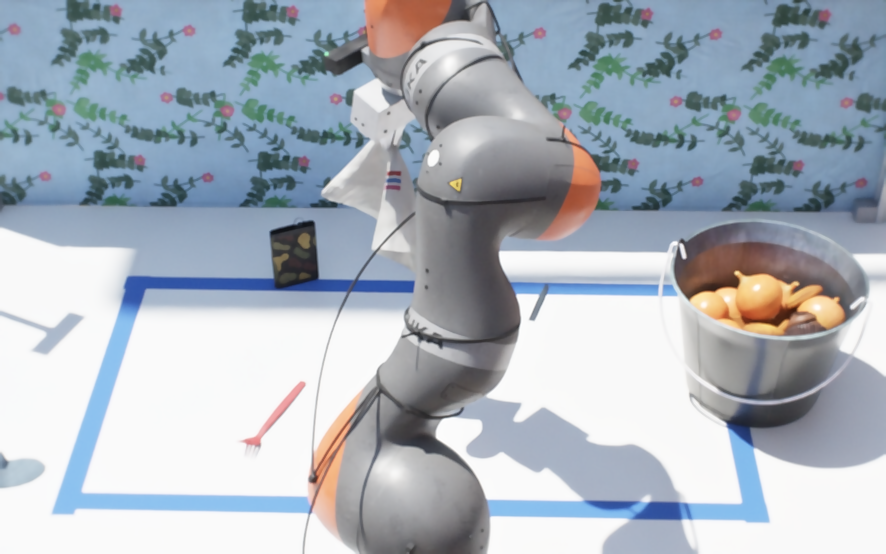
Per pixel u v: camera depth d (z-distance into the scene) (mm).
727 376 2268
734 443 2306
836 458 2279
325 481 1686
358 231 2791
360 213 2842
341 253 2731
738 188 2817
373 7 1864
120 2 2587
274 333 2534
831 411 2369
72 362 2469
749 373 2240
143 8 2594
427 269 1602
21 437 2316
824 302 2285
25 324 2554
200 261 2710
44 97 2711
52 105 2722
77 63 2665
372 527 1636
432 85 1705
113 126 2748
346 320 2564
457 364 1608
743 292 2320
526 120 1668
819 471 2255
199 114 2729
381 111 1984
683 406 2378
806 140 2747
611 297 2620
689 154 2770
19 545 2126
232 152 2781
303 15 2598
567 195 1594
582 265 2701
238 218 2827
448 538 1627
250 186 2829
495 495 2211
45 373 2445
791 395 2279
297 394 2402
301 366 2461
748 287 2317
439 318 1606
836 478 2242
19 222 2815
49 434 2321
